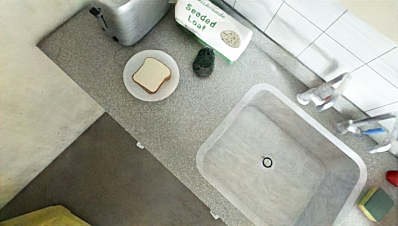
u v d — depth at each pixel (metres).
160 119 0.744
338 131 0.782
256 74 0.821
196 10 0.728
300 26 0.669
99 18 0.716
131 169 1.546
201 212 1.514
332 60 0.680
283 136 0.942
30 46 0.782
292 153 0.926
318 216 0.778
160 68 0.758
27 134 1.104
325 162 0.901
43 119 1.122
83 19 0.816
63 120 1.273
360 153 0.777
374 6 0.246
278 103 0.829
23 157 1.212
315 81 0.781
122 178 1.525
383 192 0.715
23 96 0.914
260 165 0.899
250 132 0.933
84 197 1.472
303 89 0.823
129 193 1.504
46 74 0.931
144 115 0.742
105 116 1.626
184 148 0.726
